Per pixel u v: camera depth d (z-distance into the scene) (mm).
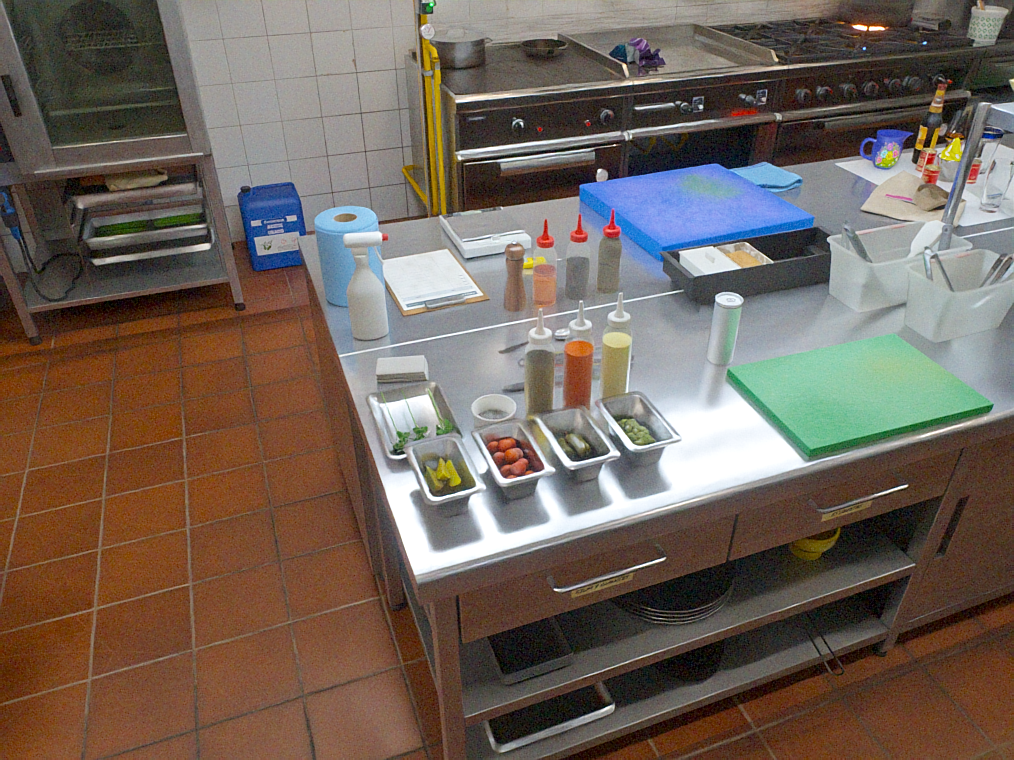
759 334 1901
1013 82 1977
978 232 2391
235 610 2252
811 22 4662
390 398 1669
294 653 2134
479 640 1727
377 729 1953
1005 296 1847
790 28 4429
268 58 3873
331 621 2221
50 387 3161
